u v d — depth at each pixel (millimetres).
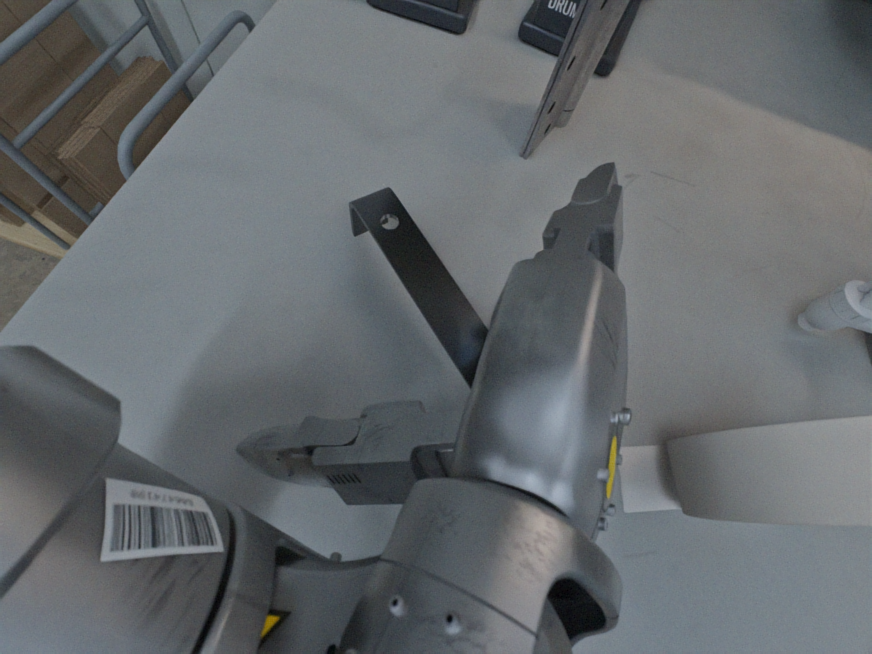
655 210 314
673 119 356
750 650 213
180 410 215
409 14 345
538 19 342
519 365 108
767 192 340
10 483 50
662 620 212
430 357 245
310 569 93
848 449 144
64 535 57
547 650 71
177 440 209
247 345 232
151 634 60
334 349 238
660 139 344
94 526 60
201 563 71
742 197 333
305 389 228
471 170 302
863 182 362
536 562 79
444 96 326
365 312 250
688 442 190
